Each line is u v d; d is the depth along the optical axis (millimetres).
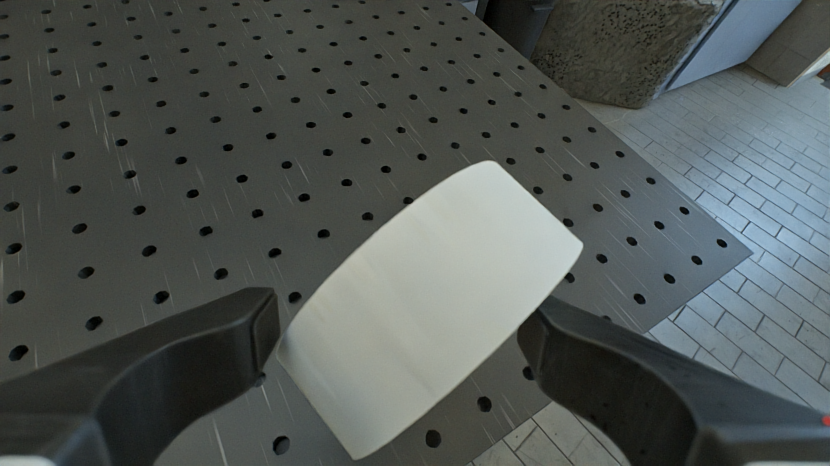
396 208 390
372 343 91
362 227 372
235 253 340
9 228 329
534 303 90
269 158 409
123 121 415
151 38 505
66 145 388
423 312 89
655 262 388
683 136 1710
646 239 404
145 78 459
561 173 447
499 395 296
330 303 95
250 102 456
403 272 91
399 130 466
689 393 68
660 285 372
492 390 298
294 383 285
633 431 80
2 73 436
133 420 69
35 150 380
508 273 92
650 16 1439
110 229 340
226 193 376
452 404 289
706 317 1187
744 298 1244
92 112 418
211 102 448
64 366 68
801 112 1940
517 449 918
